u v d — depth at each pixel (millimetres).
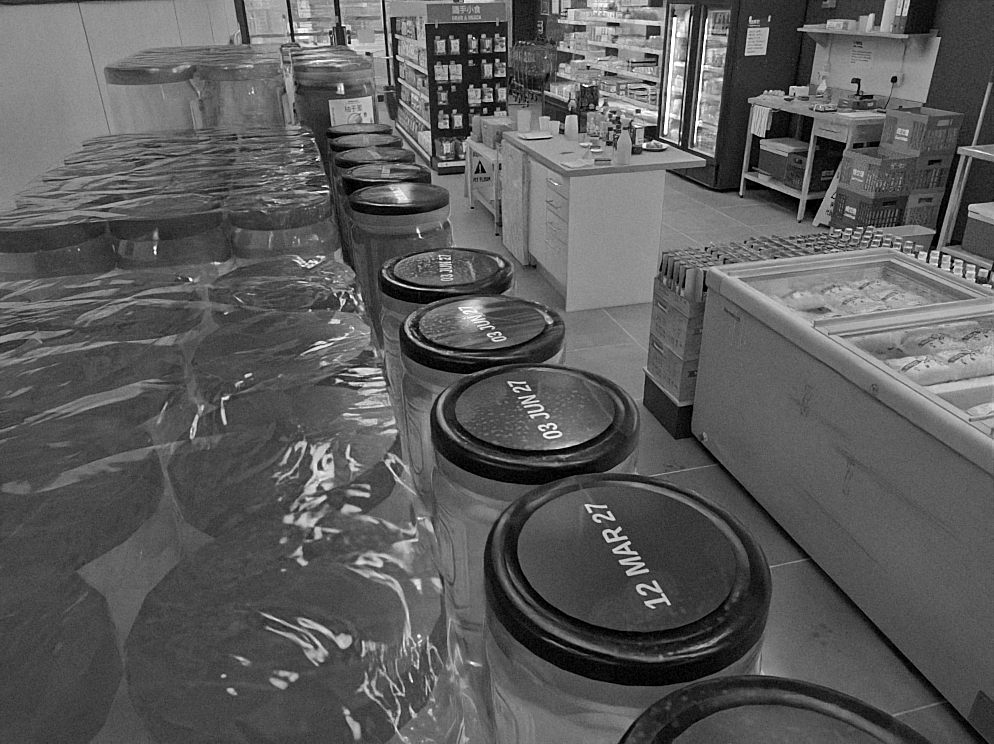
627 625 153
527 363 262
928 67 5536
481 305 311
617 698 150
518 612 158
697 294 3066
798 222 6320
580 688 152
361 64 760
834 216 5701
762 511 2870
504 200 5604
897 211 5407
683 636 151
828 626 2350
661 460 3193
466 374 269
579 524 182
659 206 4516
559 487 196
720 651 148
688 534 178
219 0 3904
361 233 516
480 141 6518
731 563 169
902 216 5419
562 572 168
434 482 237
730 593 162
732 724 132
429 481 299
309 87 815
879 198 5301
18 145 790
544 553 173
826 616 2388
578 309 4686
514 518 185
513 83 13239
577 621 156
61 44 993
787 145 6598
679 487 195
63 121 957
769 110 6360
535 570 168
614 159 4518
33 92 859
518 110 12578
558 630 153
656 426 3441
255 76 737
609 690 149
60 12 1009
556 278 4778
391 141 664
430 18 7767
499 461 208
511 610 159
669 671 146
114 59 1293
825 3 6395
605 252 4560
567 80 12690
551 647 151
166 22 1952
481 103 8302
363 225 516
